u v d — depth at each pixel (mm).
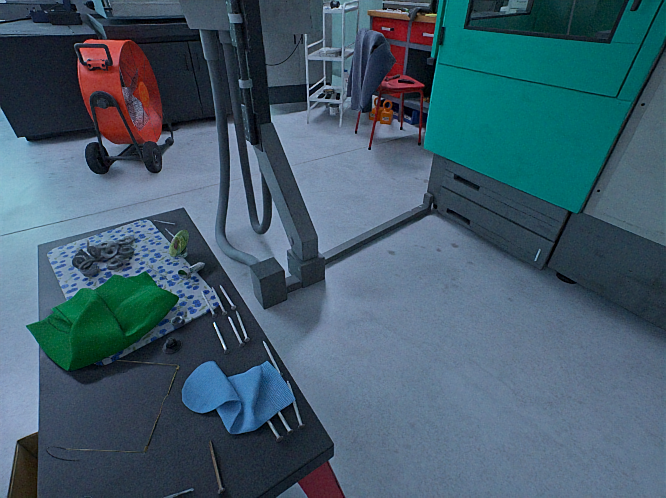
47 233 1935
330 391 1198
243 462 463
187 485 443
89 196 2260
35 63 2670
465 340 1369
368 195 2290
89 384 552
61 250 812
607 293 1466
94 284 723
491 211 1771
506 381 1233
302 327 1417
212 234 1933
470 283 1626
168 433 492
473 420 1124
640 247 1322
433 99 1806
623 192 1276
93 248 770
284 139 3087
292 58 3726
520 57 1401
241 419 502
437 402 1170
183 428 497
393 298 1547
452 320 1449
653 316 1361
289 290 1563
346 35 4628
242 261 1632
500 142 1580
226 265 1724
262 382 549
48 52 2677
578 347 1349
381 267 1714
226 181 1869
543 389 1211
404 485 981
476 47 1535
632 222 1283
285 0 1313
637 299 1385
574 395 1196
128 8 2775
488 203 1766
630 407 1167
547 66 1334
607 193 1317
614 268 1414
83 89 2234
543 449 1060
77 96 2882
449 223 2027
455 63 1640
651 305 1355
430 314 1474
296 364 1281
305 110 3769
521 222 1652
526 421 1124
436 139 1870
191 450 475
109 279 724
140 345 603
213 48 1543
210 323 647
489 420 1125
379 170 2591
